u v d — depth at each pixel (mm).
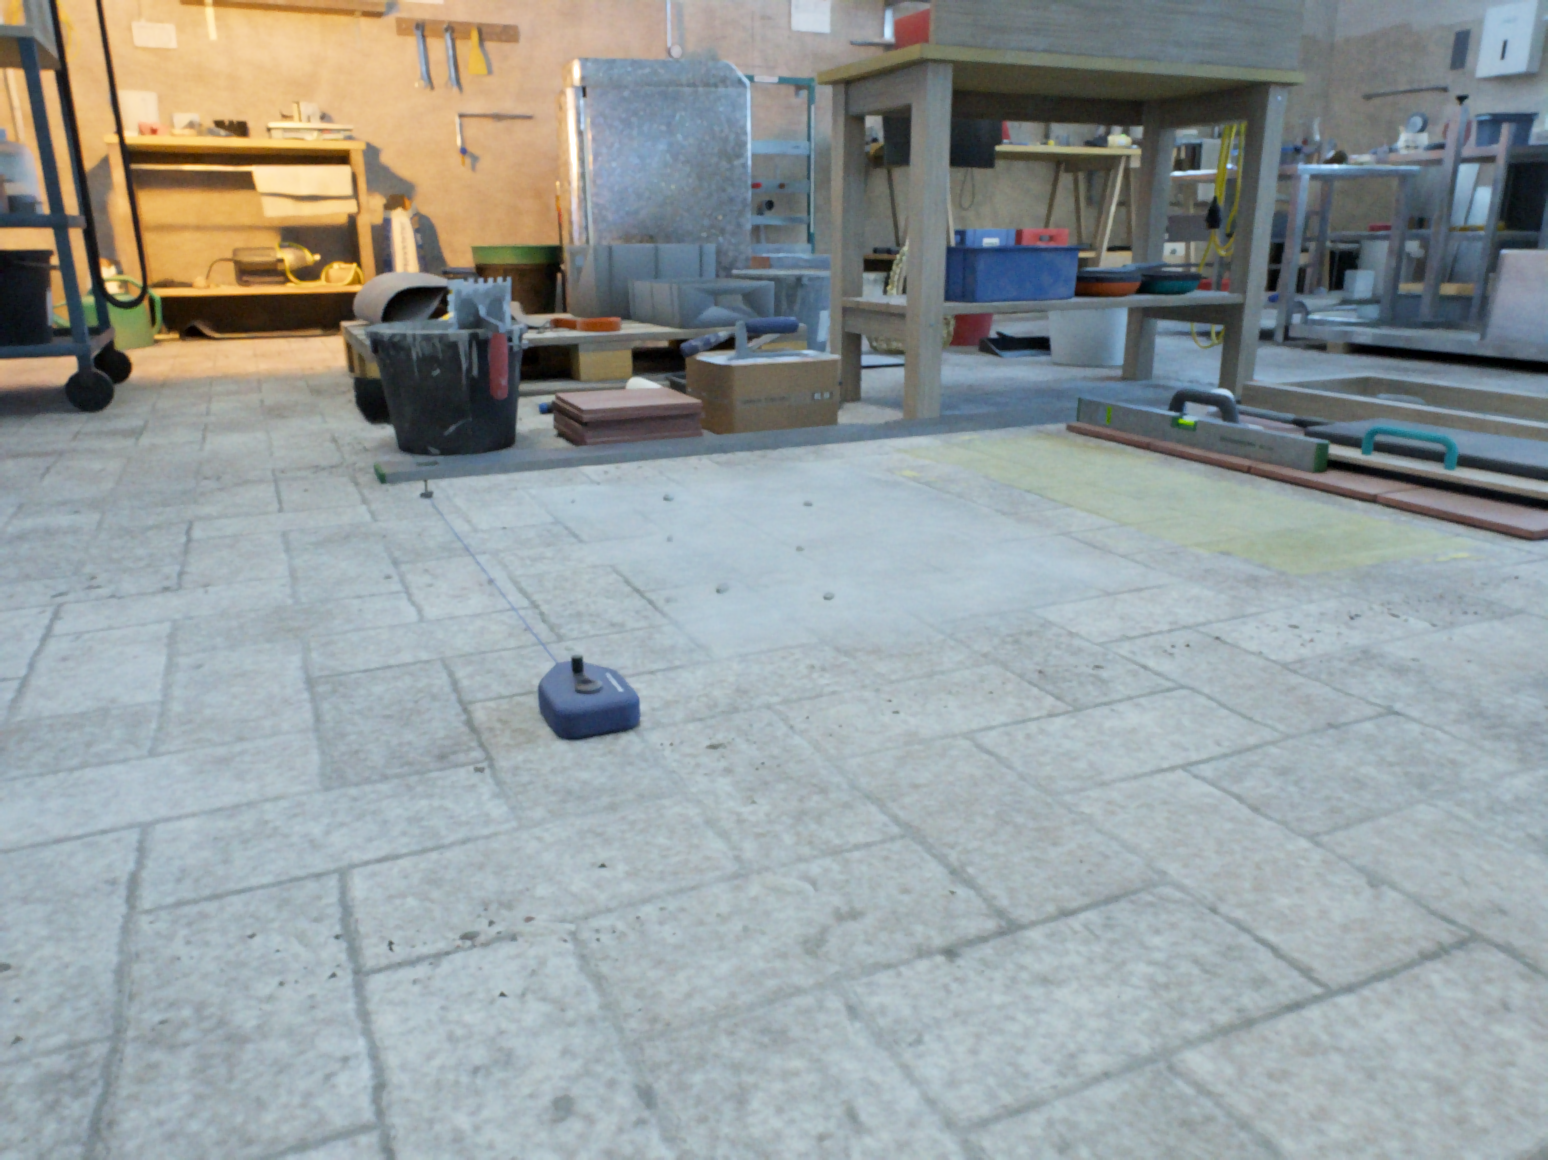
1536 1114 536
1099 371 3355
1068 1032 593
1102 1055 576
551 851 768
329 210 4420
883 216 6022
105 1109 543
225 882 733
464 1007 614
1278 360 3625
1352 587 1326
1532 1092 550
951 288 2557
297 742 934
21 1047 585
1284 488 1834
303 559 1459
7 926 687
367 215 4518
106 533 1590
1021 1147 518
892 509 1707
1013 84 2646
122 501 1781
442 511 1707
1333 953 656
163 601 1295
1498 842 774
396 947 666
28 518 1676
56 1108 544
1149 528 1592
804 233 5858
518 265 4631
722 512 1694
